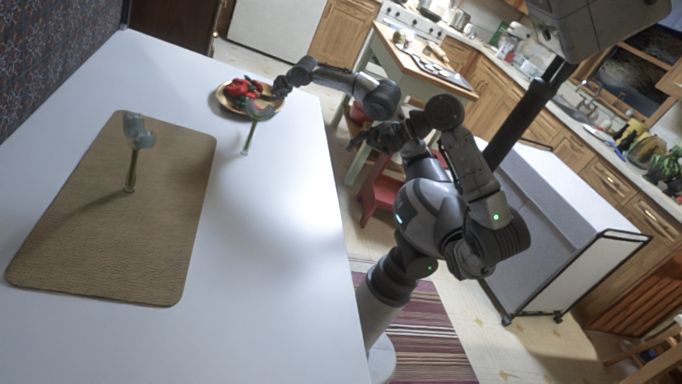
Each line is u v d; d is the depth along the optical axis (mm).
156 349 606
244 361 650
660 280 2377
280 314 749
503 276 2347
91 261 665
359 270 2118
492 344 2126
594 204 2214
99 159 849
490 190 625
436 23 4129
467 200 646
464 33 4379
